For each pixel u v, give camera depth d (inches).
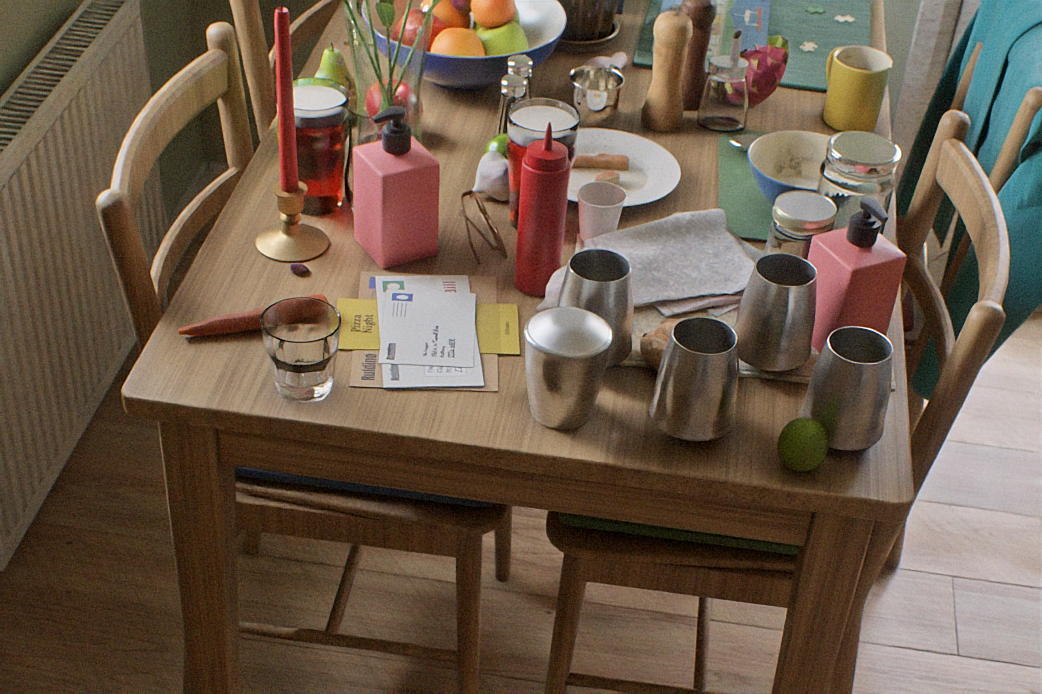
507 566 101.18
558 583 102.29
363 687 94.53
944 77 100.24
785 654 72.10
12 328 88.23
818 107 89.61
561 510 68.61
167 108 76.89
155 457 109.21
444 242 76.49
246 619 98.17
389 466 68.36
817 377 64.38
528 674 96.15
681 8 85.24
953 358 67.32
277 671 95.07
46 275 91.93
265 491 80.78
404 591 100.87
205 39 125.12
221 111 83.24
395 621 98.83
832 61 86.28
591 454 65.02
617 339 67.54
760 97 87.61
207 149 131.65
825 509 64.57
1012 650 100.28
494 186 78.73
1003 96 88.20
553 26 88.94
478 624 84.67
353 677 95.08
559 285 70.41
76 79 91.94
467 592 82.71
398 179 71.52
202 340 69.28
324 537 81.66
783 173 81.38
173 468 69.81
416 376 67.99
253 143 130.66
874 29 97.99
